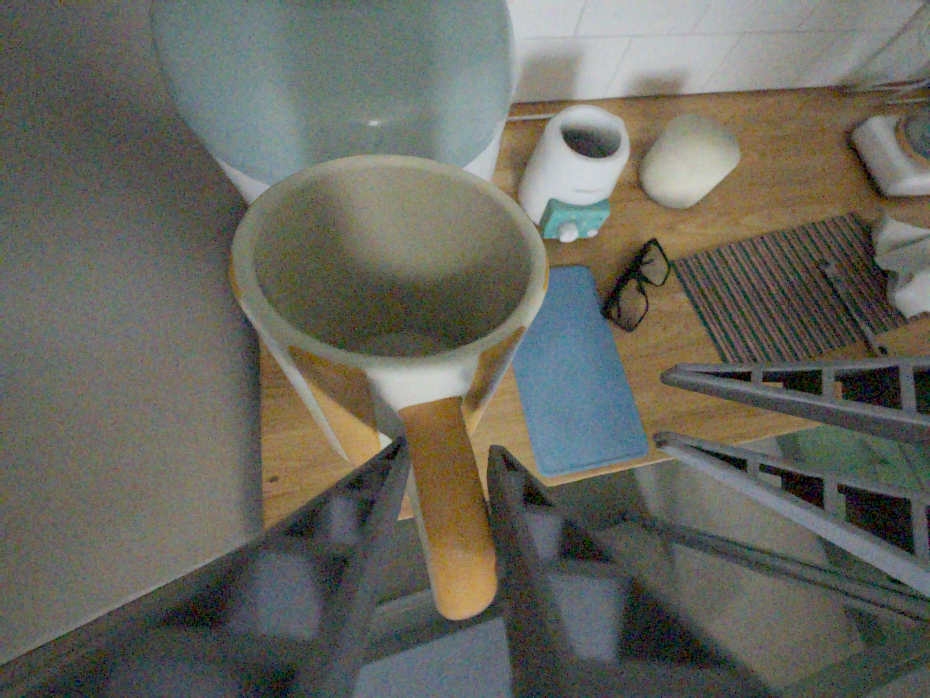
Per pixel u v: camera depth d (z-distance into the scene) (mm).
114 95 292
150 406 279
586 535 59
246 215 87
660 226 562
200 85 264
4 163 199
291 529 54
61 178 233
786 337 518
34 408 195
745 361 499
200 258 381
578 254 531
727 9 532
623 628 50
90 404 229
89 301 239
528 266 96
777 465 88
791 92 696
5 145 201
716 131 530
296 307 116
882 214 571
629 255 539
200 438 334
